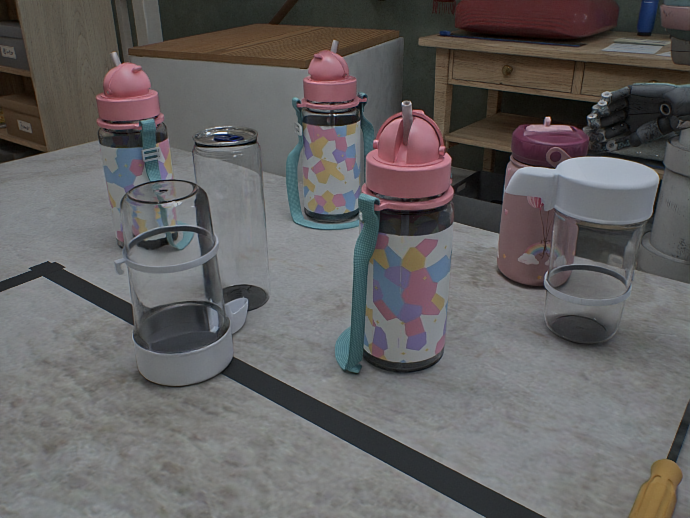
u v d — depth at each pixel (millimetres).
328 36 2233
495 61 2143
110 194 684
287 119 1853
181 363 479
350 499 389
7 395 480
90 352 531
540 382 493
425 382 493
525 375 501
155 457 421
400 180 437
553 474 407
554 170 505
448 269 483
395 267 461
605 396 477
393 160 443
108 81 639
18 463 417
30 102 2485
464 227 766
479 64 2180
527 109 2697
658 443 432
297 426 448
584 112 2560
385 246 458
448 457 421
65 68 2385
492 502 386
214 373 497
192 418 456
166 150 680
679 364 513
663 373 503
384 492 394
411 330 483
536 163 579
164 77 1965
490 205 2422
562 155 563
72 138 2479
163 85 1978
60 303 605
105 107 640
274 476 406
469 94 2832
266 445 431
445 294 490
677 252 883
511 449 427
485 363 515
